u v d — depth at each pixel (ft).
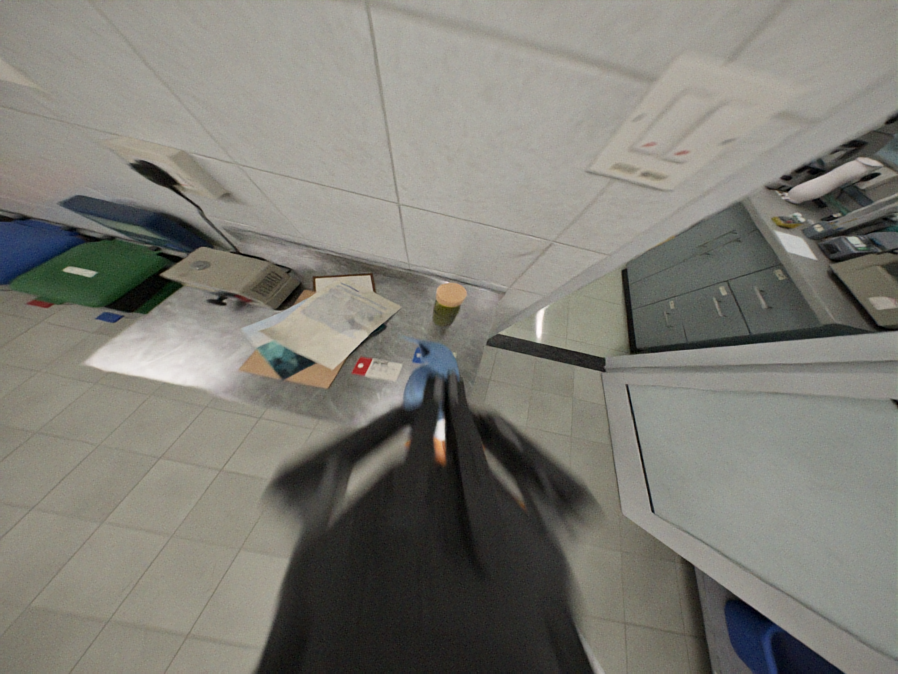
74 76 0.841
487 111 0.668
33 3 0.652
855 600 1.644
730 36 0.455
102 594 2.400
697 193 0.766
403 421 0.336
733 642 2.606
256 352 1.475
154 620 2.365
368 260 1.777
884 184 3.373
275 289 1.553
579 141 0.692
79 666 2.174
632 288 5.435
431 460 0.251
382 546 0.176
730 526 2.334
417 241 1.418
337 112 0.762
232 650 2.340
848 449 1.824
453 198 1.017
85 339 3.581
